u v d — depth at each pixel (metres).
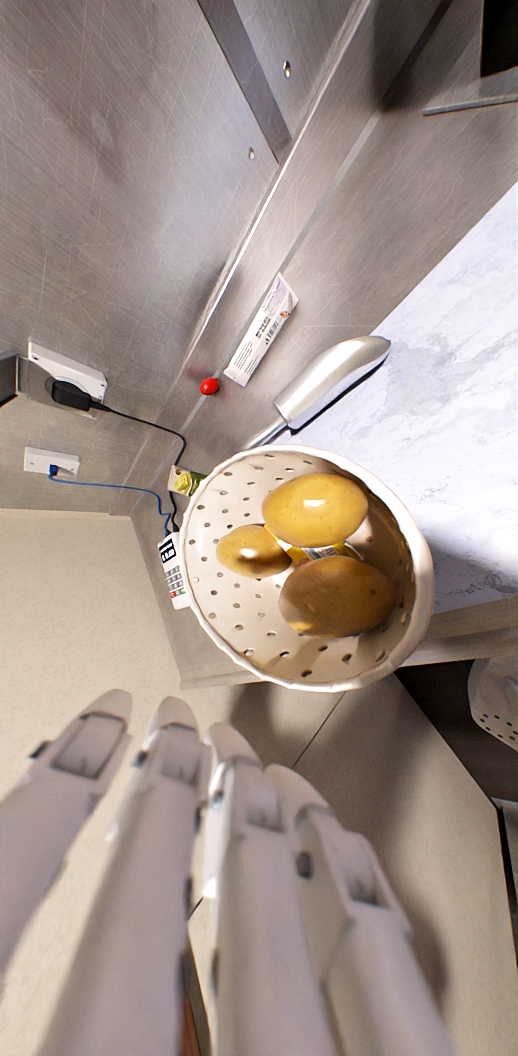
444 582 0.193
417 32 0.207
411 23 0.203
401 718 0.844
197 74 0.195
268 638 0.211
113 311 0.307
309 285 0.292
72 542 0.617
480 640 0.176
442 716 0.896
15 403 0.360
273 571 0.248
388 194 0.231
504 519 0.170
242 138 0.229
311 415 0.258
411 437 0.211
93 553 0.629
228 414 0.400
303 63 0.207
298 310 0.303
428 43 0.210
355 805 0.554
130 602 0.592
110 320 0.314
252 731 0.542
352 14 0.196
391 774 0.664
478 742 0.825
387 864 0.507
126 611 0.572
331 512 0.131
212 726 0.077
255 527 0.256
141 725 0.443
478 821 0.718
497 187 0.177
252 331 0.305
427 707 0.928
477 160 0.186
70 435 0.439
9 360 0.271
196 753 0.051
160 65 0.187
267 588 0.286
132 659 0.509
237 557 0.235
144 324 0.331
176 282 0.304
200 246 0.283
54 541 0.593
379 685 0.902
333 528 0.138
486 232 0.179
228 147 0.231
